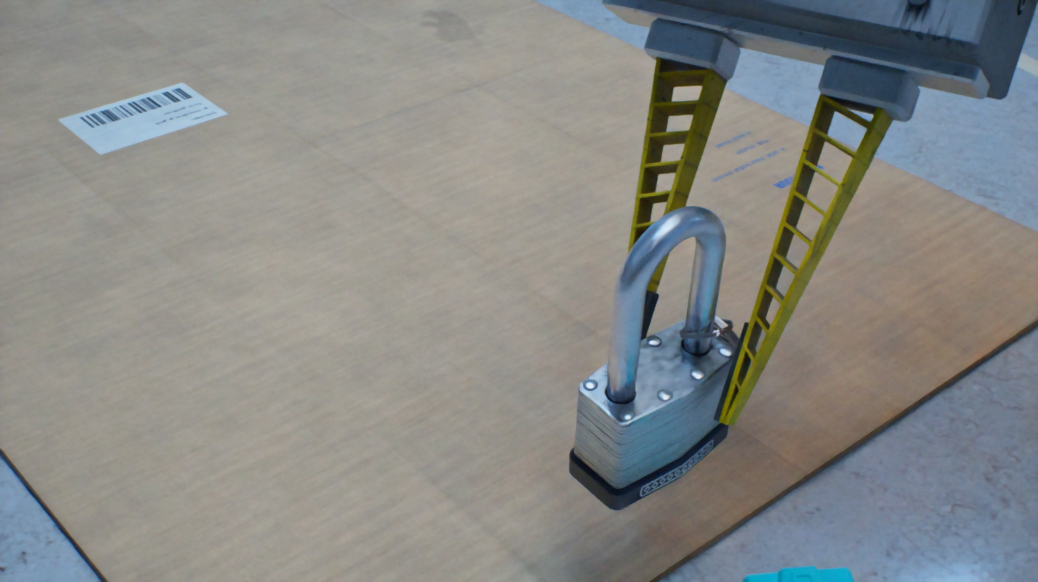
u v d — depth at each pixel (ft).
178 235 2.053
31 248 2.012
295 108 2.422
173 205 2.127
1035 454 1.696
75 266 1.974
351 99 2.459
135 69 2.542
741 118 2.435
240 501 1.569
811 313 1.922
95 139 2.304
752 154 2.321
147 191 2.162
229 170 2.226
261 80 2.516
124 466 1.614
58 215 2.093
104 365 1.778
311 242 2.046
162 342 1.824
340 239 2.055
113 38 2.658
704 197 2.192
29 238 2.035
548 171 2.251
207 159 2.256
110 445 1.645
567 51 2.662
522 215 2.129
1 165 2.220
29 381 1.746
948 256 2.060
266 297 1.920
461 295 1.937
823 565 1.525
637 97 2.497
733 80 2.599
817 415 1.729
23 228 2.058
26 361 1.781
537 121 2.404
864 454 1.687
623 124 2.403
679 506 1.581
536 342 1.846
